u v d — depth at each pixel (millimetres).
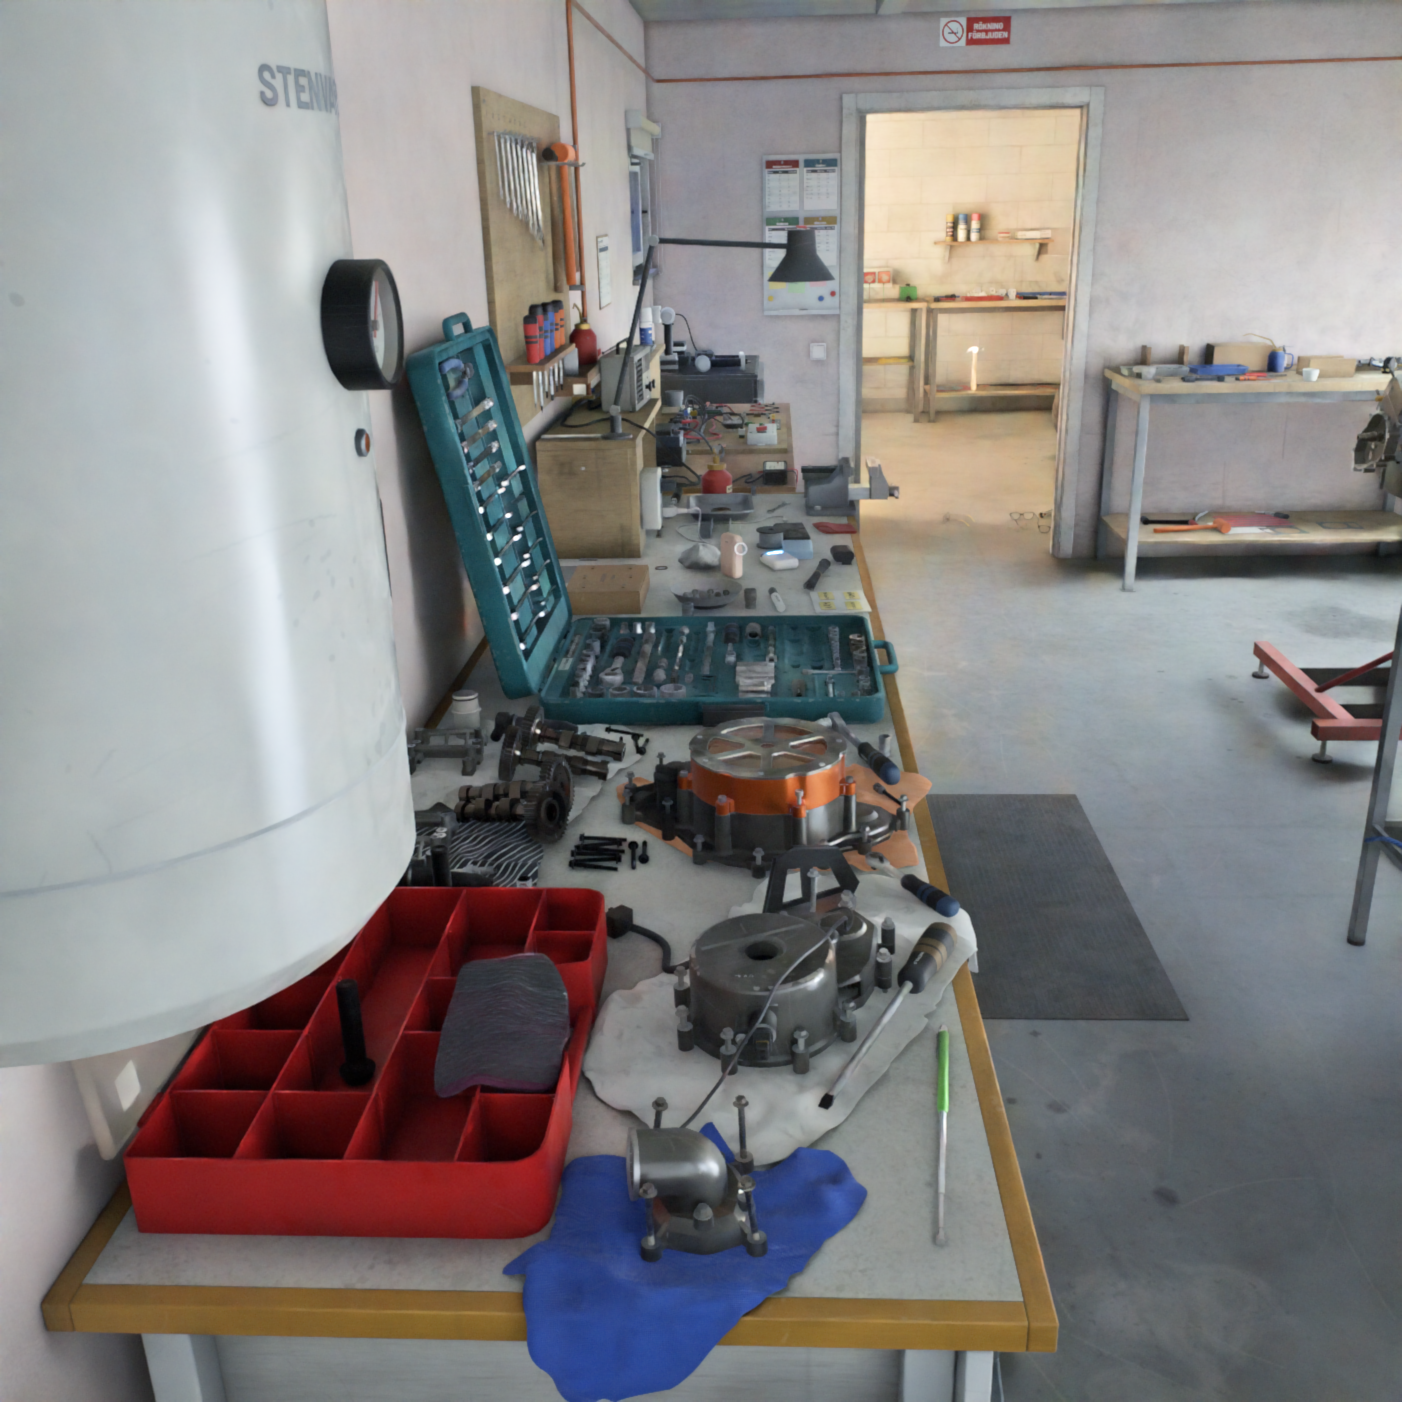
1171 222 6067
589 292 4133
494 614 2084
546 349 2879
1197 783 4078
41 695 553
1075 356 6276
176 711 584
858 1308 1009
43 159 499
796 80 5943
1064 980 3072
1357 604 5769
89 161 508
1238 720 4550
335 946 694
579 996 1351
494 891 1490
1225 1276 2231
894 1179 1141
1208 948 3193
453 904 1498
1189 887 3474
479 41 2606
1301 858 3608
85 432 532
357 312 614
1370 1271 2234
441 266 2300
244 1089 1267
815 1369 1121
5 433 519
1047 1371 2061
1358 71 5820
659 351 5158
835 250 6163
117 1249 1086
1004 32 5835
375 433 1916
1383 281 6108
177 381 551
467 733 2043
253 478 588
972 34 5844
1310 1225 2336
